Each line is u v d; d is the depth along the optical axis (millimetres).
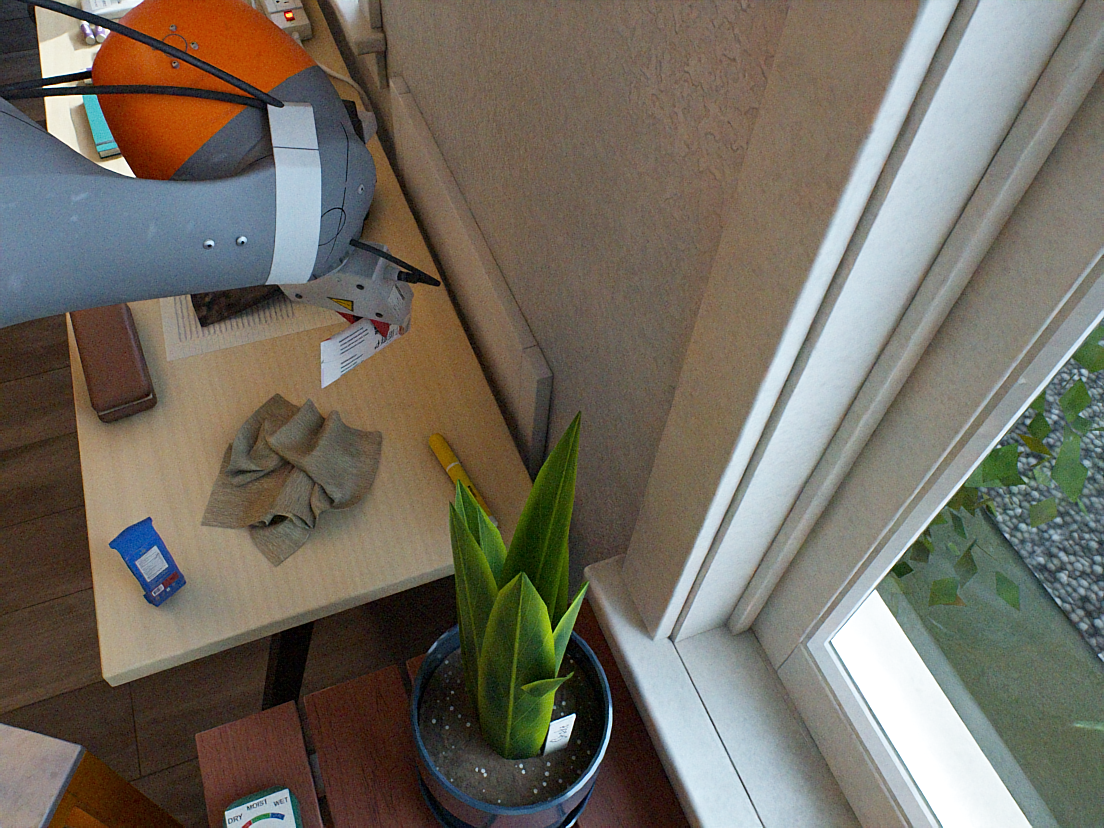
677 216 535
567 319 784
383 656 1564
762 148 402
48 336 1981
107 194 442
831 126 353
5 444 1808
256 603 845
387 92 1288
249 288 1053
